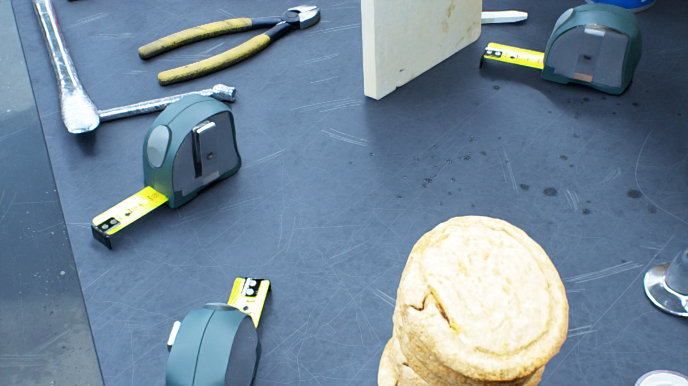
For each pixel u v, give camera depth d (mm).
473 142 806
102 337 665
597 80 839
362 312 671
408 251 714
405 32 837
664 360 629
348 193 765
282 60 910
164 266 713
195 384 557
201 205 762
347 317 669
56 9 998
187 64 912
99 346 659
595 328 652
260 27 949
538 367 485
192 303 685
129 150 818
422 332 481
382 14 804
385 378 587
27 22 981
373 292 685
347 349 648
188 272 708
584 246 710
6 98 2449
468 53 905
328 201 759
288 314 673
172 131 728
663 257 698
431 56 881
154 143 731
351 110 847
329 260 711
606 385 617
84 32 962
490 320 483
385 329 659
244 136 826
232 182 781
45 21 954
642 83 858
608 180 763
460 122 827
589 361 631
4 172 2228
